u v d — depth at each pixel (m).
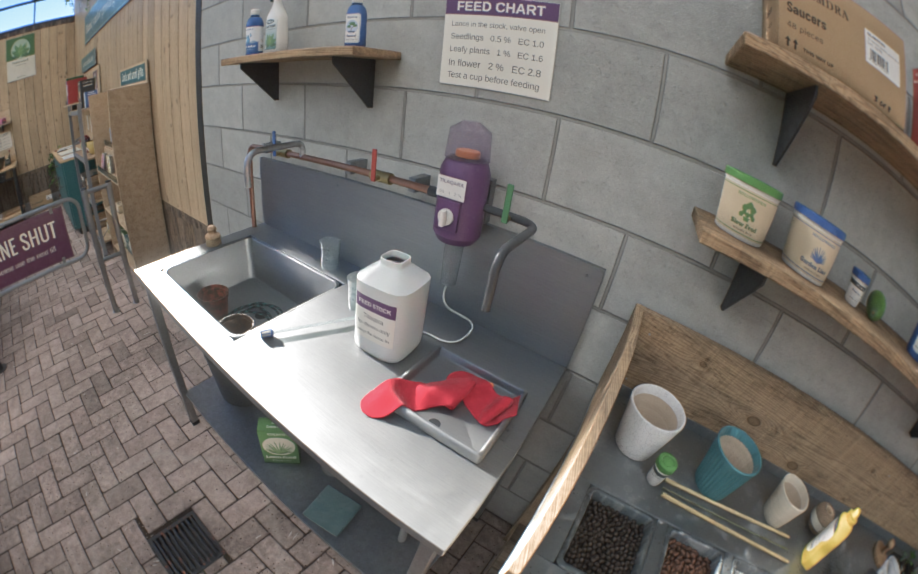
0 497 1.066
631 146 0.660
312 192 1.367
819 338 0.445
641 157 0.654
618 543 0.527
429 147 1.005
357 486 0.655
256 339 0.989
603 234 0.783
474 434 0.761
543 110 0.760
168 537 1.240
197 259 1.374
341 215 1.313
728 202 0.458
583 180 0.767
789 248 0.391
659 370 0.750
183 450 1.581
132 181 2.303
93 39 2.916
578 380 0.964
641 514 0.555
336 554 1.259
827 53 0.175
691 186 0.599
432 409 0.817
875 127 0.152
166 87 1.930
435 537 0.572
